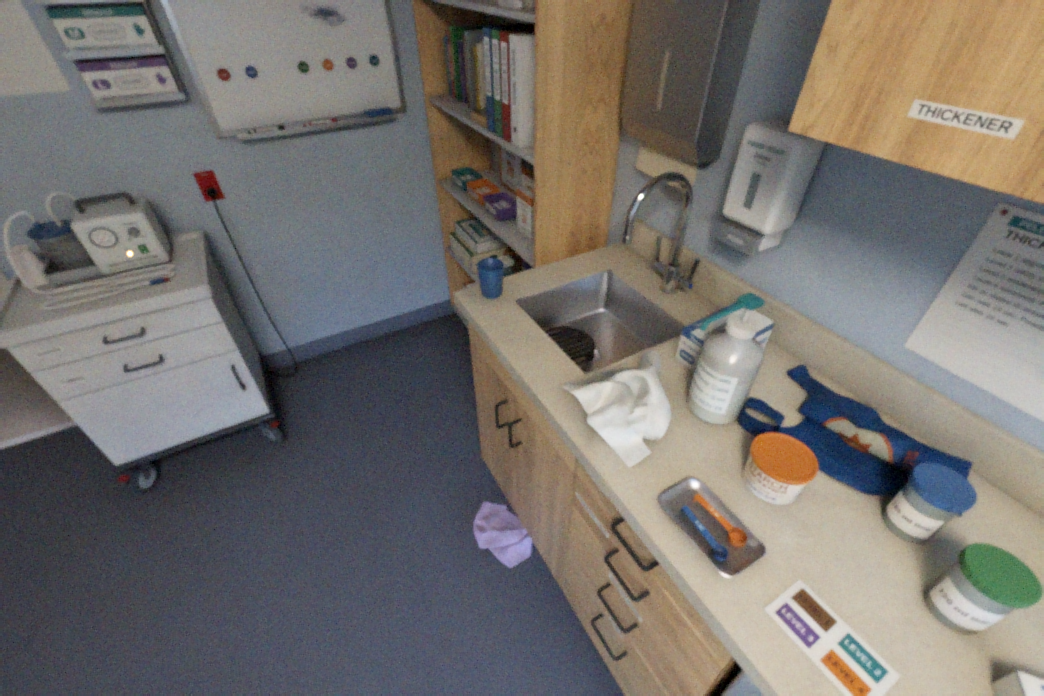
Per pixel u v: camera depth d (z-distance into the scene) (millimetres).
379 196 2246
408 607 1585
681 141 1167
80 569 1697
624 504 866
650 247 1502
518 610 1575
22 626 1561
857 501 869
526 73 1387
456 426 2175
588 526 1149
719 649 808
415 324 2758
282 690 1416
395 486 1937
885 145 609
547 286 1419
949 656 684
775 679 662
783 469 831
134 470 1847
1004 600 631
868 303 1002
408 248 2470
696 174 1283
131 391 1679
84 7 1449
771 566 780
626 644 1179
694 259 1356
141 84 1591
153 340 1622
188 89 1706
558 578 1515
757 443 874
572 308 1512
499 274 1324
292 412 2249
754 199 1046
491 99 1565
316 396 2328
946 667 674
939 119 555
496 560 1702
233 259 2089
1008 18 486
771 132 971
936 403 931
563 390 1088
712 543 792
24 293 1588
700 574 770
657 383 995
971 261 829
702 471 919
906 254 913
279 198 2042
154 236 1657
